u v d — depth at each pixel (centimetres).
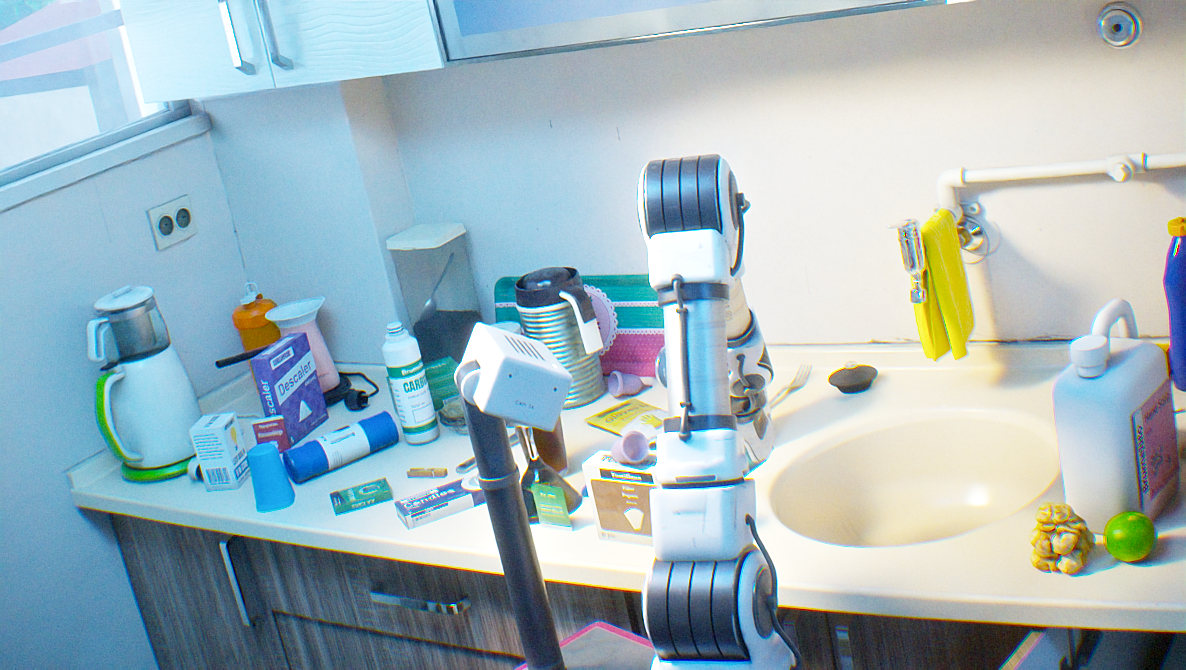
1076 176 219.4
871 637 184.3
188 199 306.0
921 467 223.7
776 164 250.3
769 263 255.1
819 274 249.7
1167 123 209.2
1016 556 173.9
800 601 181.9
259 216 310.5
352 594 241.0
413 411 259.6
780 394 244.8
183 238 303.7
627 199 269.8
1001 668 158.0
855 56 237.7
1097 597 159.2
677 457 153.9
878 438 224.7
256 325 302.9
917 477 223.8
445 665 233.2
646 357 269.5
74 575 272.9
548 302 259.3
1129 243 216.2
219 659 270.0
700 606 147.7
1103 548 169.3
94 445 281.1
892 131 236.4
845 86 239.8
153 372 271.0
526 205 283.8
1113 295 219.2
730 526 149.8
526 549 174.5
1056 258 223.8
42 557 268.1
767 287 256.3
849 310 247.6
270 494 246.1
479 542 217.1
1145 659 194.3
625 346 272.4
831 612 187.3
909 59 232.2
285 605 252.3
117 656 277.3
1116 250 217.6
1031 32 219.3
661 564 152.7
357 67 264.6
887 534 219.2
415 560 221.9
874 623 183.7
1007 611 164.6
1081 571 165.8
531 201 282.9
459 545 217.1
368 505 239.7
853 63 238.1
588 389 261.9
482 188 289.3
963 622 175.8
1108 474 169.7
